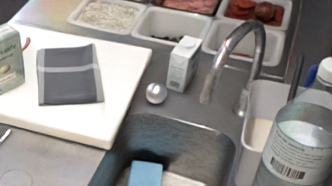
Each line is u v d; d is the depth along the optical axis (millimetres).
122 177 1076
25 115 960
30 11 1311
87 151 926
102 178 947
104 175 956
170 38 1325
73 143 943
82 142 935
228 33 1248
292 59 1066
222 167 988
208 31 1209
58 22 1266
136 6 1313
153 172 1036
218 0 1316
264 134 905
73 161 908
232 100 1020
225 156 970
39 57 1092
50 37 1160
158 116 998
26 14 1300
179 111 1000
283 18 1249
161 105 1015
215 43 1263
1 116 974
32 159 916
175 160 1050
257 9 1232
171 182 1061
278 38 1183
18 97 1002
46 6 1328
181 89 1036
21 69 1003
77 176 881
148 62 1100
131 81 1028
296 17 1246
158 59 1134
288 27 1214
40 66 1063
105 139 908
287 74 1028
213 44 1233
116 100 985
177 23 1291
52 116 956
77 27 1245
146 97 1036
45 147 937
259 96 906
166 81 1073
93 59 1069
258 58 890
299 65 863
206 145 991
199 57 1134
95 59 1071
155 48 1166
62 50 1105
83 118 949
